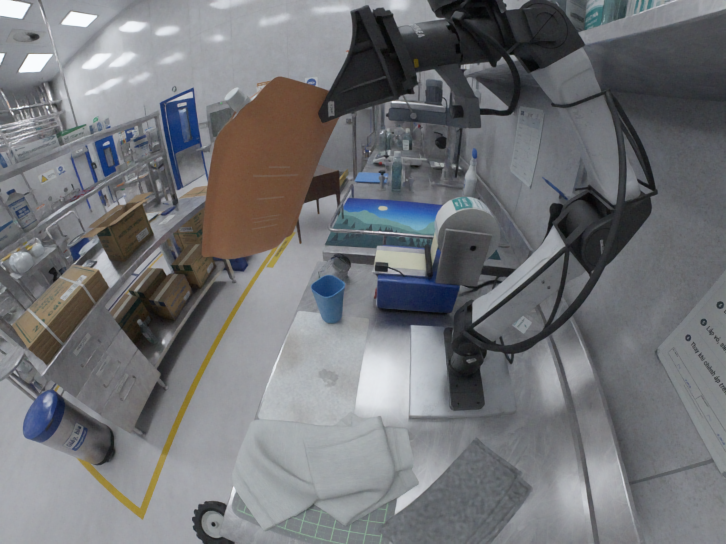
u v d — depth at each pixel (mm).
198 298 1598
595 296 441
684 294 180
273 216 263
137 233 1017
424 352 523
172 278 1488
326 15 2288
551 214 555
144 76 2678
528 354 512
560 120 523
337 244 871
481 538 217
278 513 267
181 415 1090
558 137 558
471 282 551
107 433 791
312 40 2588
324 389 471
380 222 992
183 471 828
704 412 106
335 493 279
